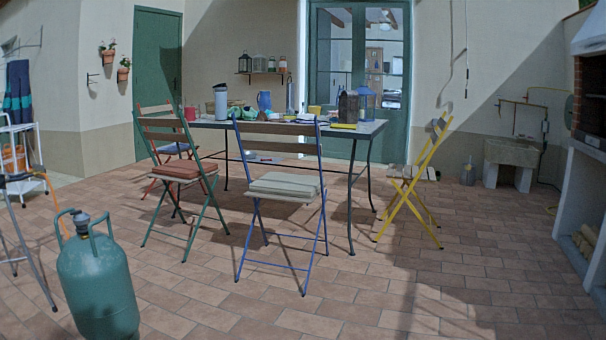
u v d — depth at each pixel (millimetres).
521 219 2497
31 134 3969
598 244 1323
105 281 1034
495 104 3350
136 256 1942
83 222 1053
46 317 1239
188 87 4980
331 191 3266
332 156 4602
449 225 2456
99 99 3586
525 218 2512
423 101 3784
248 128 1615
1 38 4067
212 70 4753
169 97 4780
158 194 3093
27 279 1500
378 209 2811
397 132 4195
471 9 3261
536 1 2869
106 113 3727
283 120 2160
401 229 2415
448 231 2351
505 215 2610
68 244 1046
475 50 3380
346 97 2118
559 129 3146
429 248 2108
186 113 2286
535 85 3167
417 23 3570
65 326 1215
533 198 3021
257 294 1650
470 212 2704
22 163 3855
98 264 1030
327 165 4256
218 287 1696
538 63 3081
